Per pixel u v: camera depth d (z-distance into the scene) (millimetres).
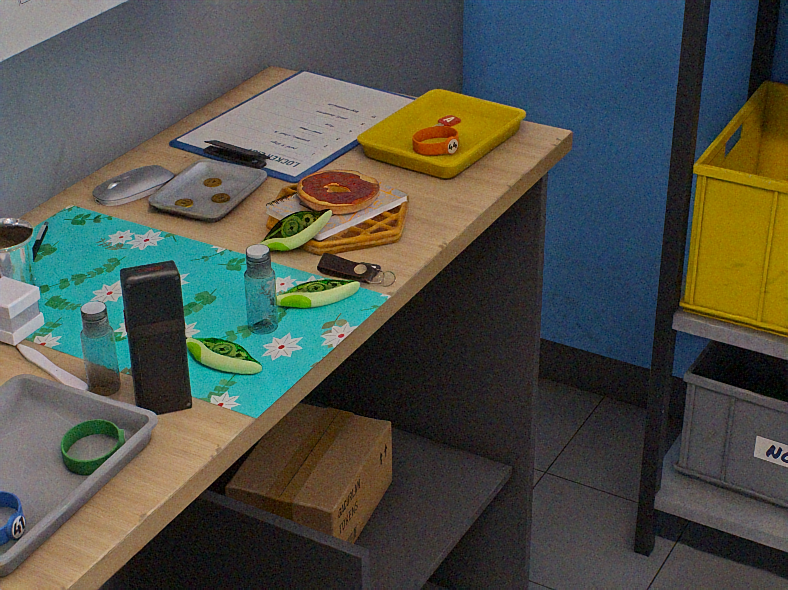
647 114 2778
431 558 2225
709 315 2419
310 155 2029
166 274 1432
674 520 2786
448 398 2418
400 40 2679
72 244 1826
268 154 2033
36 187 1910
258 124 2119
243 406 1526
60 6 1606
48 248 1818
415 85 2776
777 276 2324
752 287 2354
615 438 3008
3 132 1830
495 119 2112
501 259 2232
